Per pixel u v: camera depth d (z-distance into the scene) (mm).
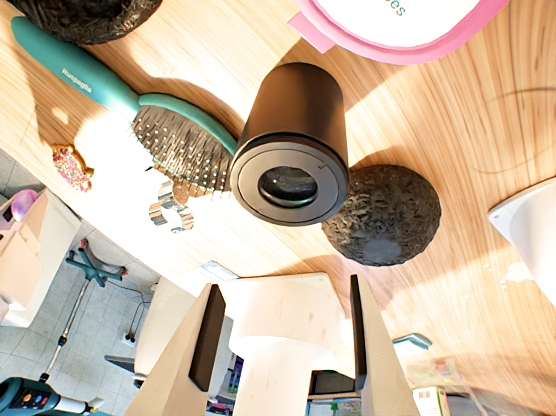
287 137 132
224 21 172
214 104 220
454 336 454
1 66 212
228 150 229
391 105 193
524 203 213
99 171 292
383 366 56
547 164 192
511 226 231
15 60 206
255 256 349
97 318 2605
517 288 319
